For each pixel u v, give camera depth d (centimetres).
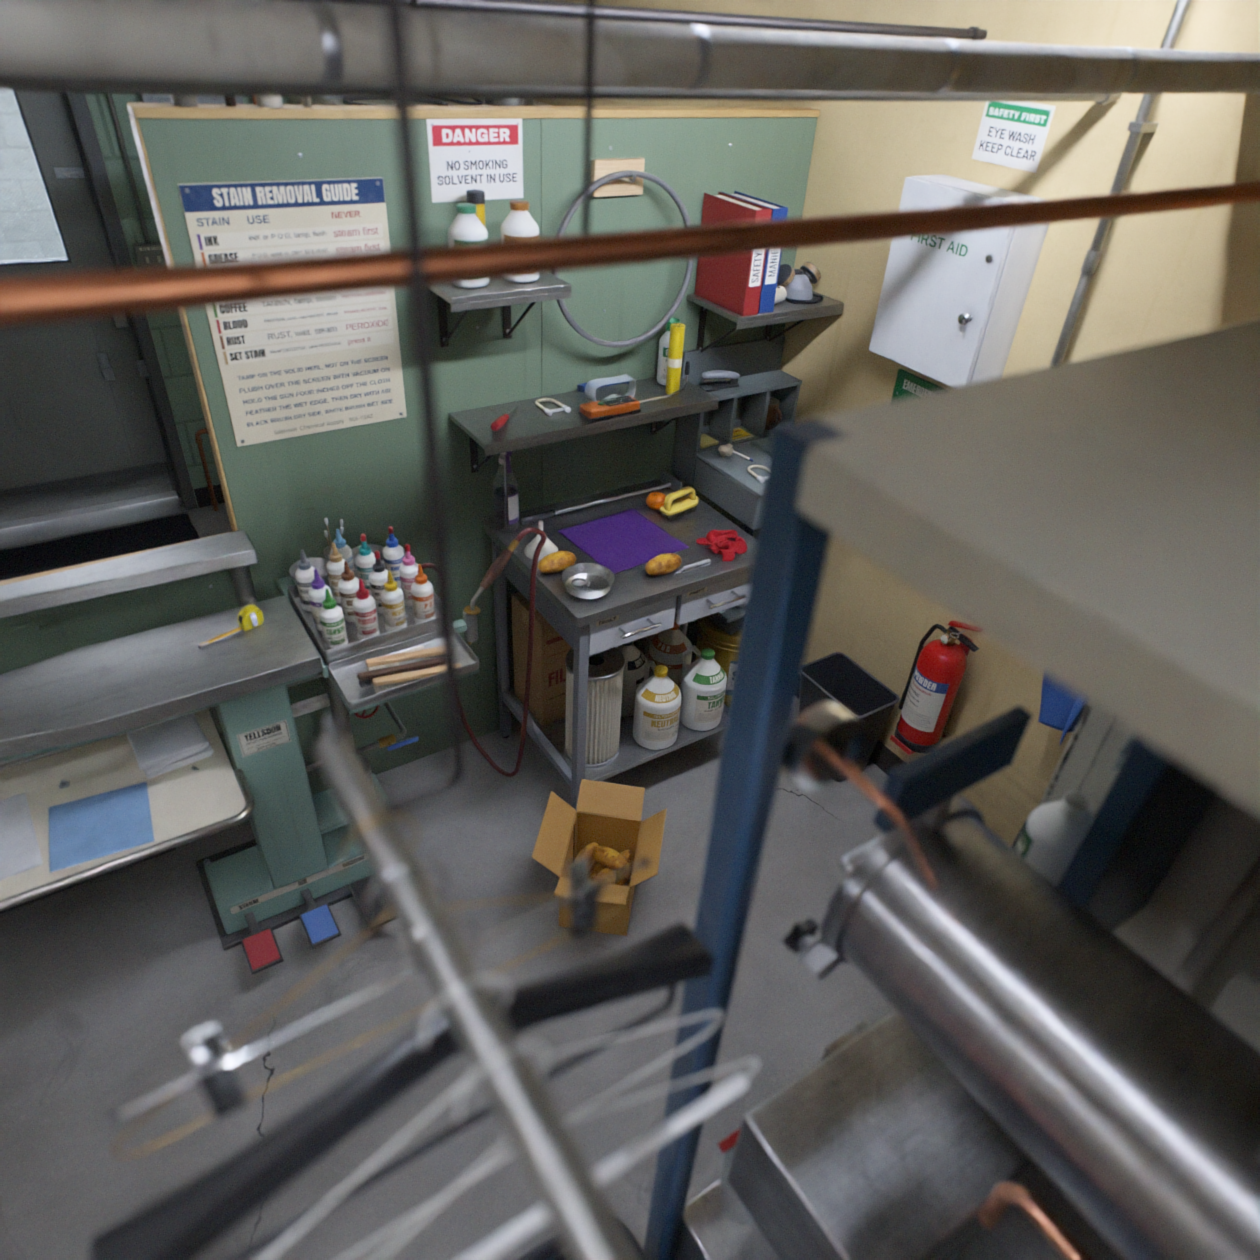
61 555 405.9
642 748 299.0
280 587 242.7
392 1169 61.6
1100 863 102.6
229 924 251.2
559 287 224.6
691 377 292.9
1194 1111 73.6
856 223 90.2
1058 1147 79.1
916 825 95.0
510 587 299.6
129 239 375.1
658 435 300.4
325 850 265.6
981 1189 111.5
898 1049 125.8
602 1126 220.4
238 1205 51.5
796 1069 235.6
